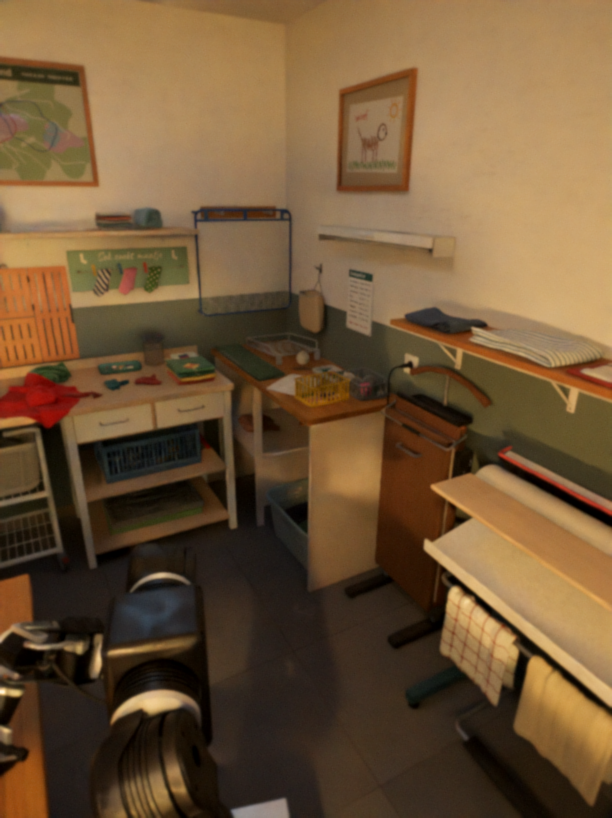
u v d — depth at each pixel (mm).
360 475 2384
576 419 1625
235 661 2110
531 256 1668
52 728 1840
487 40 1676
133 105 2527
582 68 1429
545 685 1339
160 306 2903
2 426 2169
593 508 1420
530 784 1678
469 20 1723
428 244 1907
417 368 2185
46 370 2570
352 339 2666
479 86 1732
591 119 1431
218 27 2587
